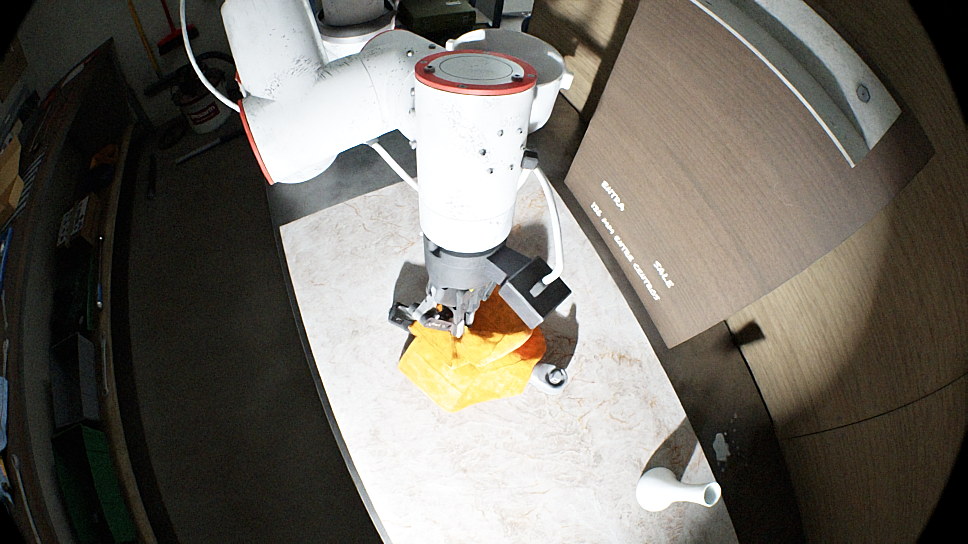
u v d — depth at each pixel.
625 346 0.530
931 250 0.159
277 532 1.010
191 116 1.580
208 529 0.954
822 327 0.370
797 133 0.230
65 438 0.688
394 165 0.324
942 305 0.145
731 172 0.326
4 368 0.315
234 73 1.817
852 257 0.298
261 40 0.210
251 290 1.384
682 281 0.461
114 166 1.352
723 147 0.323
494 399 0.473
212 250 1.439
